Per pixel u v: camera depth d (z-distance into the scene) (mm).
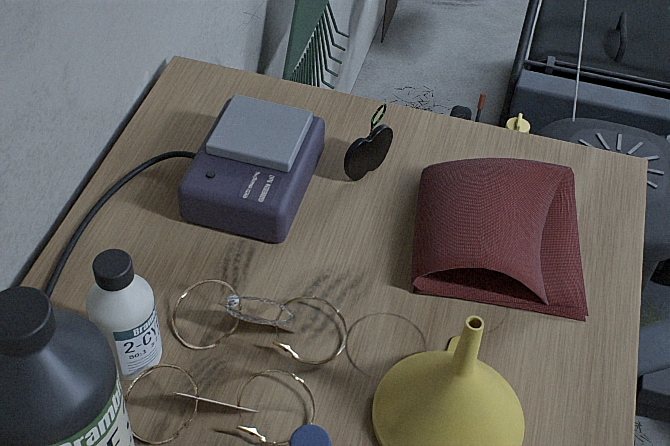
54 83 738
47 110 737
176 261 760
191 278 748
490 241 731
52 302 724
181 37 998
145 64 916
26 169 726
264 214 750
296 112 813
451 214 756
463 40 2429
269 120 804
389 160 859
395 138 881
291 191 764
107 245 768
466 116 1910
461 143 881
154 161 828
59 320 503
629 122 1814
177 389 675
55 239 769
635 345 726
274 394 677
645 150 1596
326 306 736
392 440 641
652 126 1806
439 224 754
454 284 753
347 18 1967
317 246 780
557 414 678
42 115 731
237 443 647
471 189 771
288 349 692
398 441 638
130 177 818
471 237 733
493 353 713
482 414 622
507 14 2524
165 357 694
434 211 769
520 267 732
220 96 910
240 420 660
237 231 775
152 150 851
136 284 631
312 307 734
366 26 2251
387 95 2253
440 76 2317
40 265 749
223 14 1123
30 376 476
